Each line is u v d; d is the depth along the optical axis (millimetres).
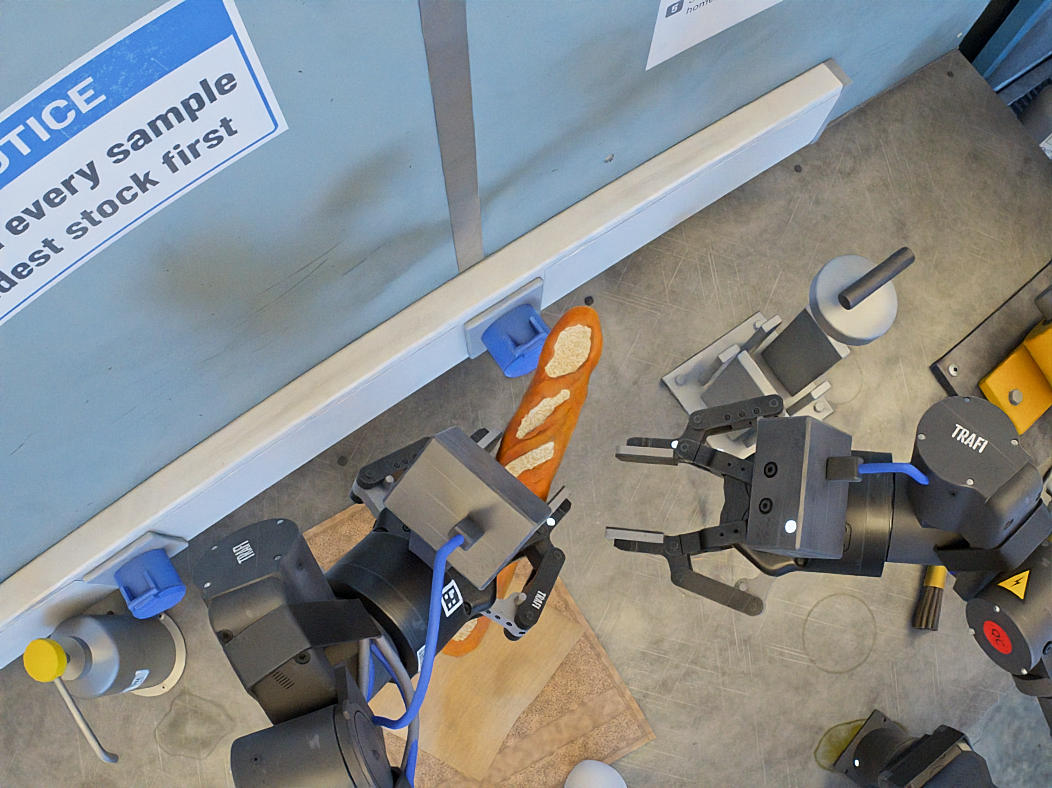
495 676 818
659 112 655
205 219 419
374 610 419
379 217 538
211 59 319
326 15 340
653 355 912
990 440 390
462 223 621
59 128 294
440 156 515
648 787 806
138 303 444
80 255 372
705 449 507
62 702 816
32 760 798
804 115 766
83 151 315
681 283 931
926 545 438
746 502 491
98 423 531
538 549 511
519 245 714
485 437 543
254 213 444
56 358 433
